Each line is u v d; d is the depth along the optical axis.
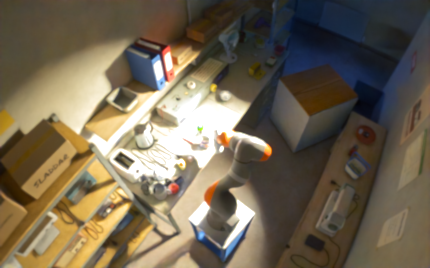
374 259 1.427
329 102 2.830
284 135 3.451
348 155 2.433
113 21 1.640
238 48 3.165
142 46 1.893
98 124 1.867
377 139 2.530
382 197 1.869
